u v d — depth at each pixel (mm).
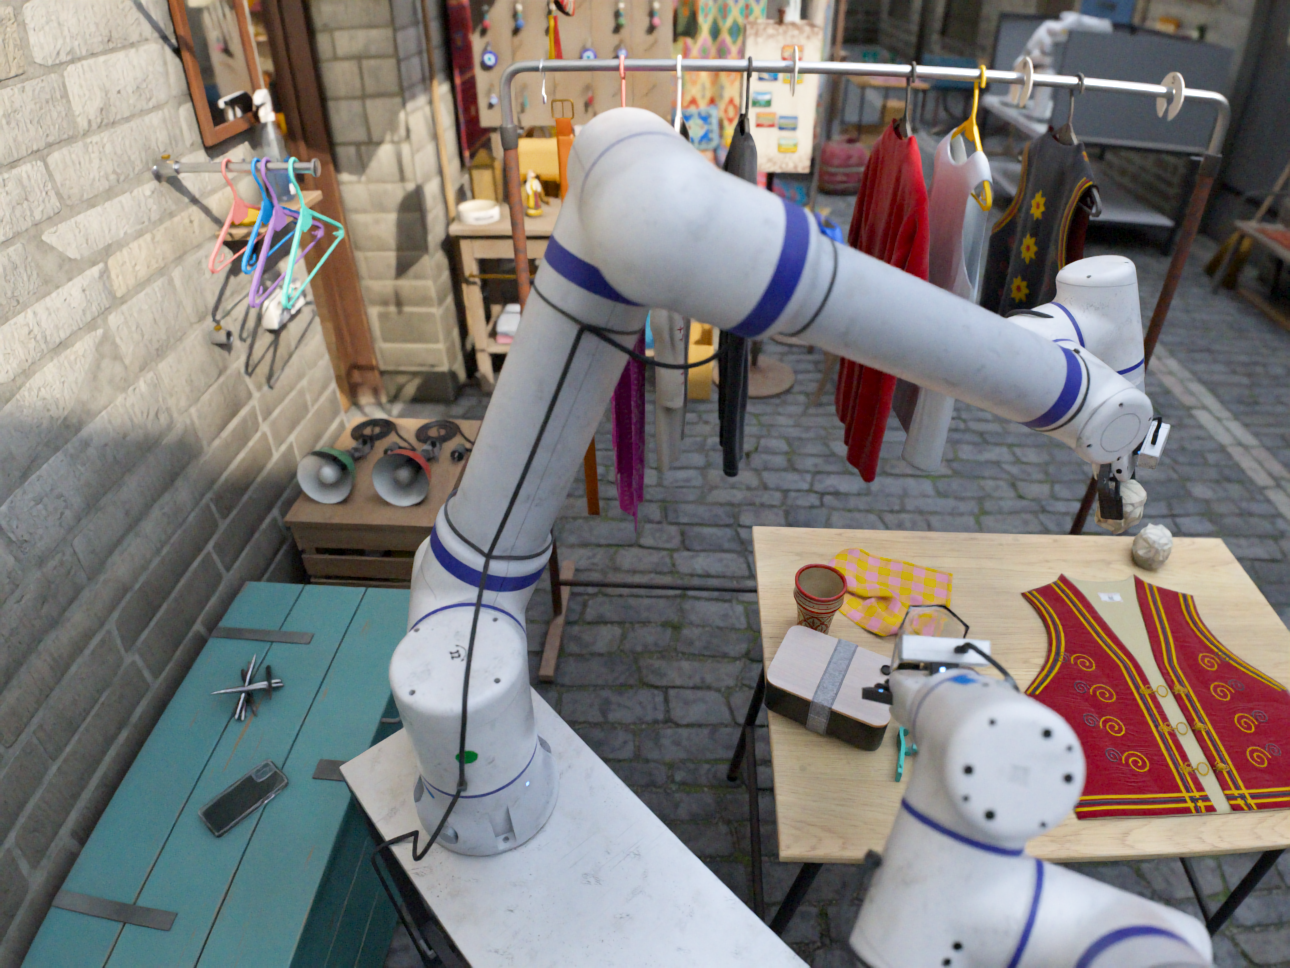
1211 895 1528
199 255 1500
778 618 1259
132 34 1232
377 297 3026
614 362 827
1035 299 1534
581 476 2843
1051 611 1256
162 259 1384
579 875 939
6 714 1031
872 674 1080
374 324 3098
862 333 703
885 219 1453
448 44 3001
